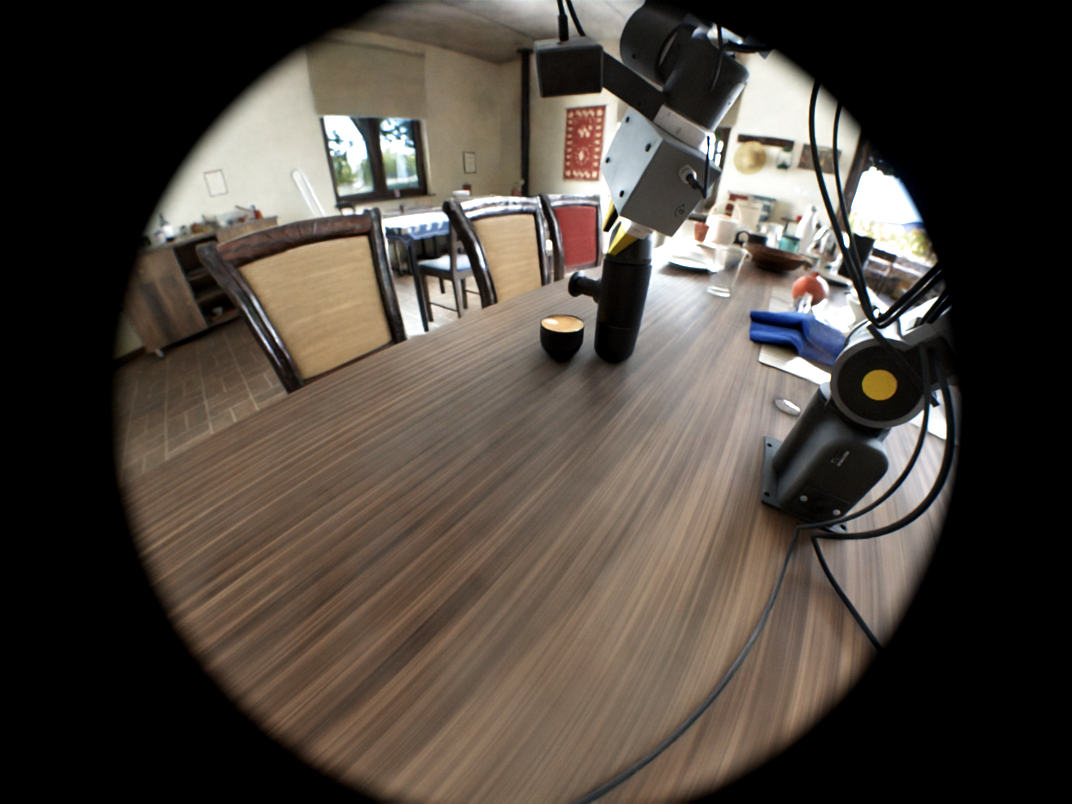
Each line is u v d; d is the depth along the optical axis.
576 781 0.104
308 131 2.471
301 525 0.206
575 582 0.184
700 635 0.155
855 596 0.159
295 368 0.674
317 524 0.208
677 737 0.114
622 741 0.117
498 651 0.152
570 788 0.102
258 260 0.580
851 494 0.179
